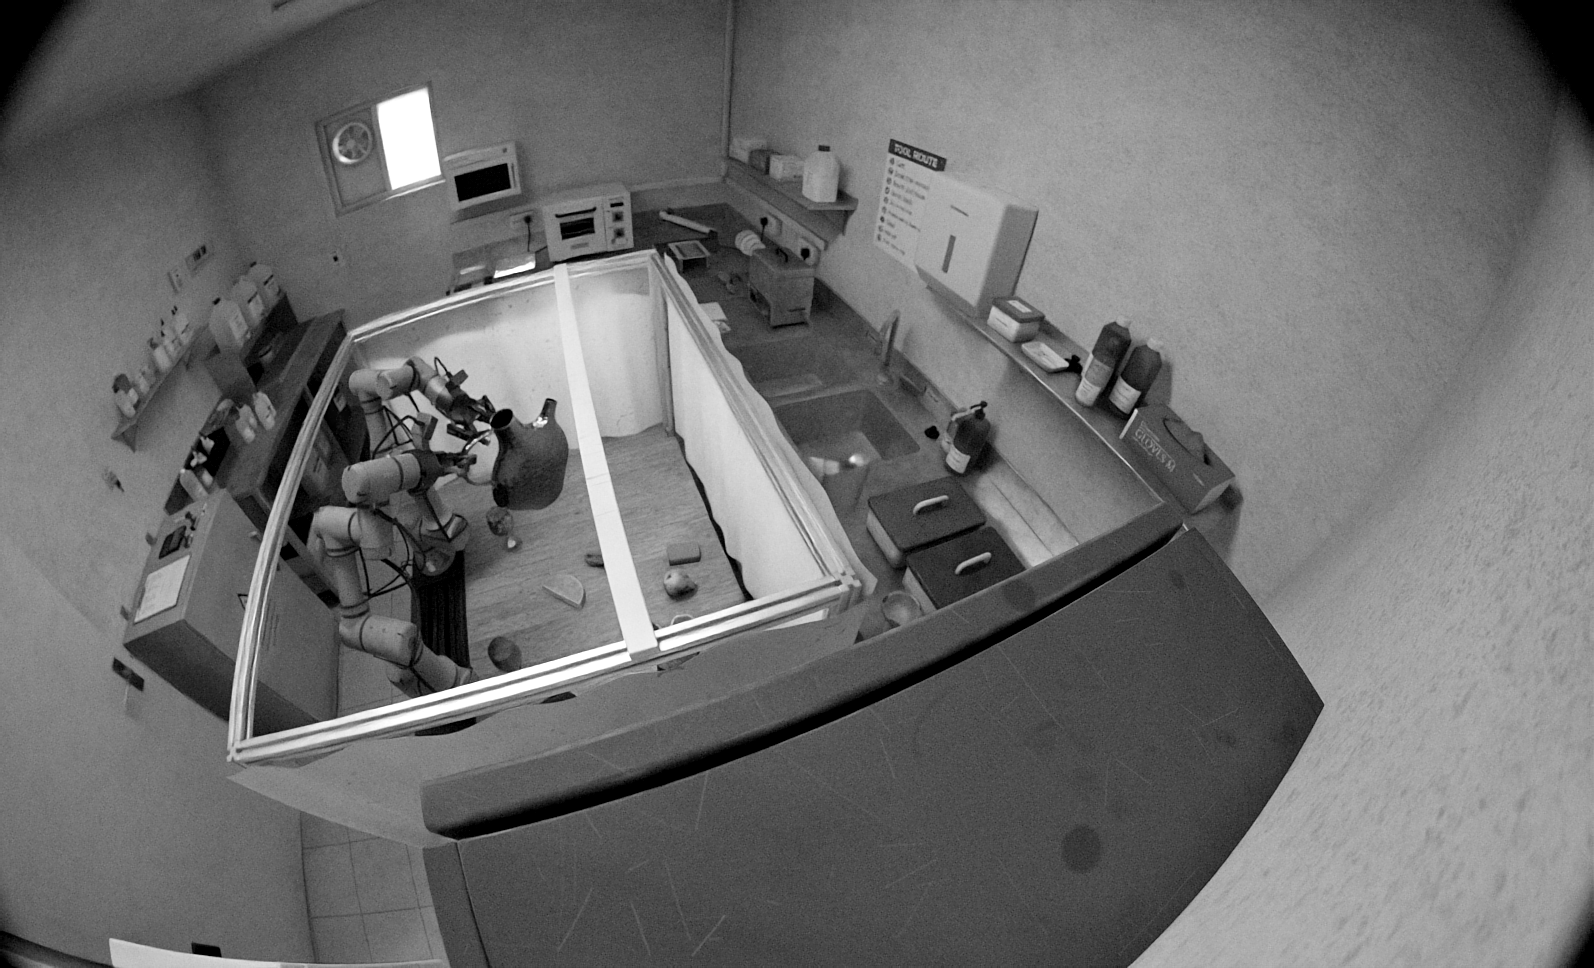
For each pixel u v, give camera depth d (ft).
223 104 2.797
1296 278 1.745
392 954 3.459
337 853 4.055
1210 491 2.347
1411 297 1.099
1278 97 1.282
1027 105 2.929
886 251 5.341
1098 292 3.149
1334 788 0.268
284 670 4.249
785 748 0.423
